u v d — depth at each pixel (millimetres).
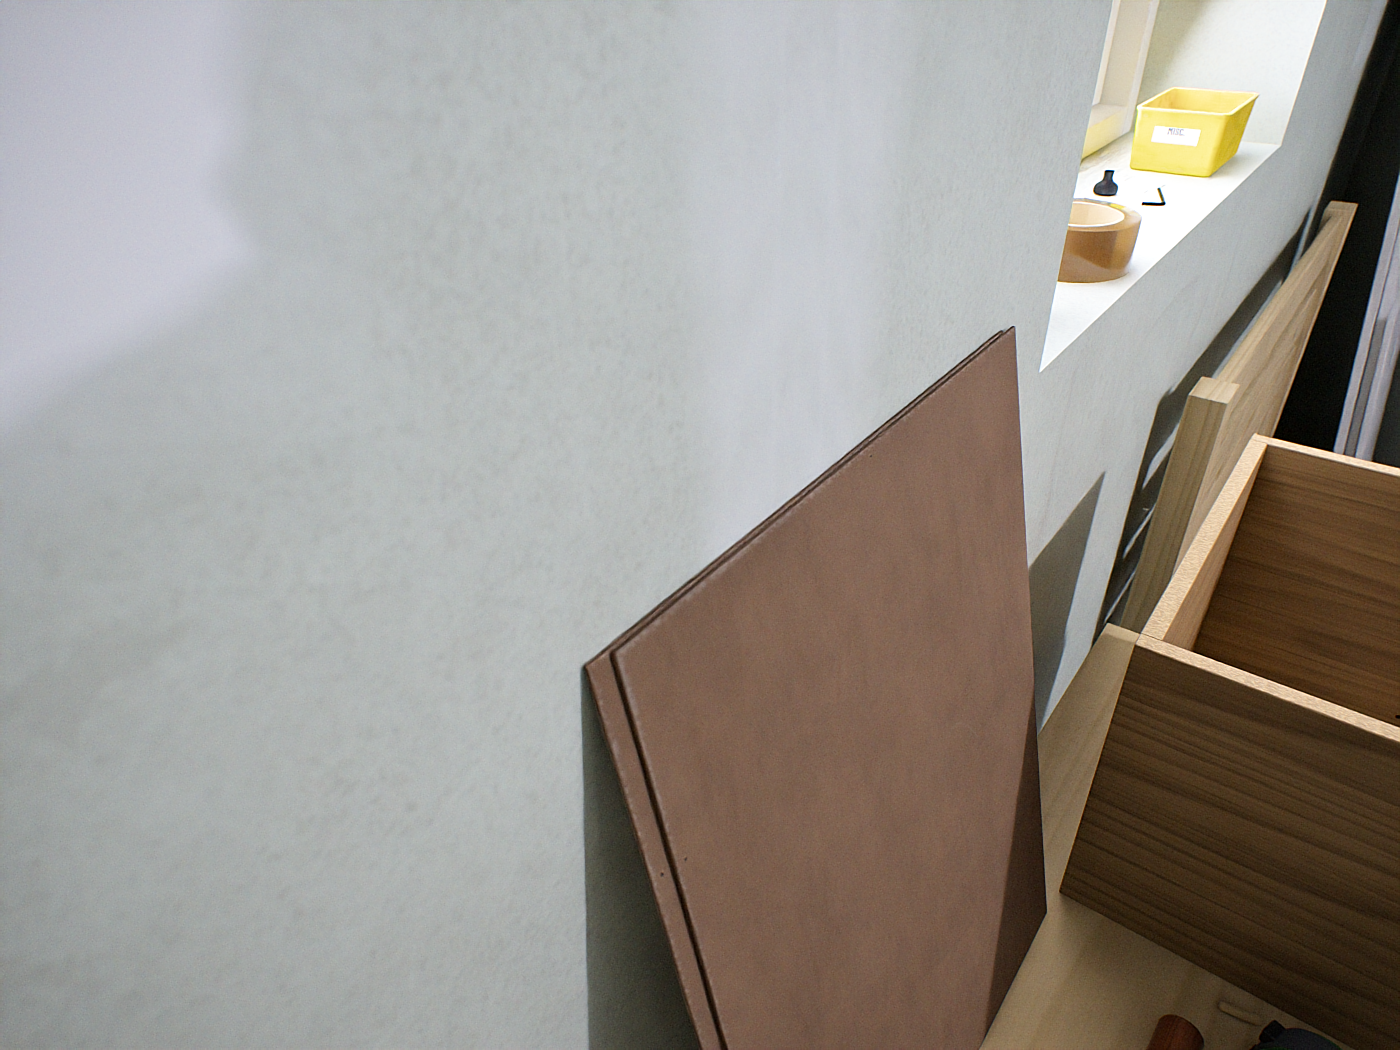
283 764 250
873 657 516
